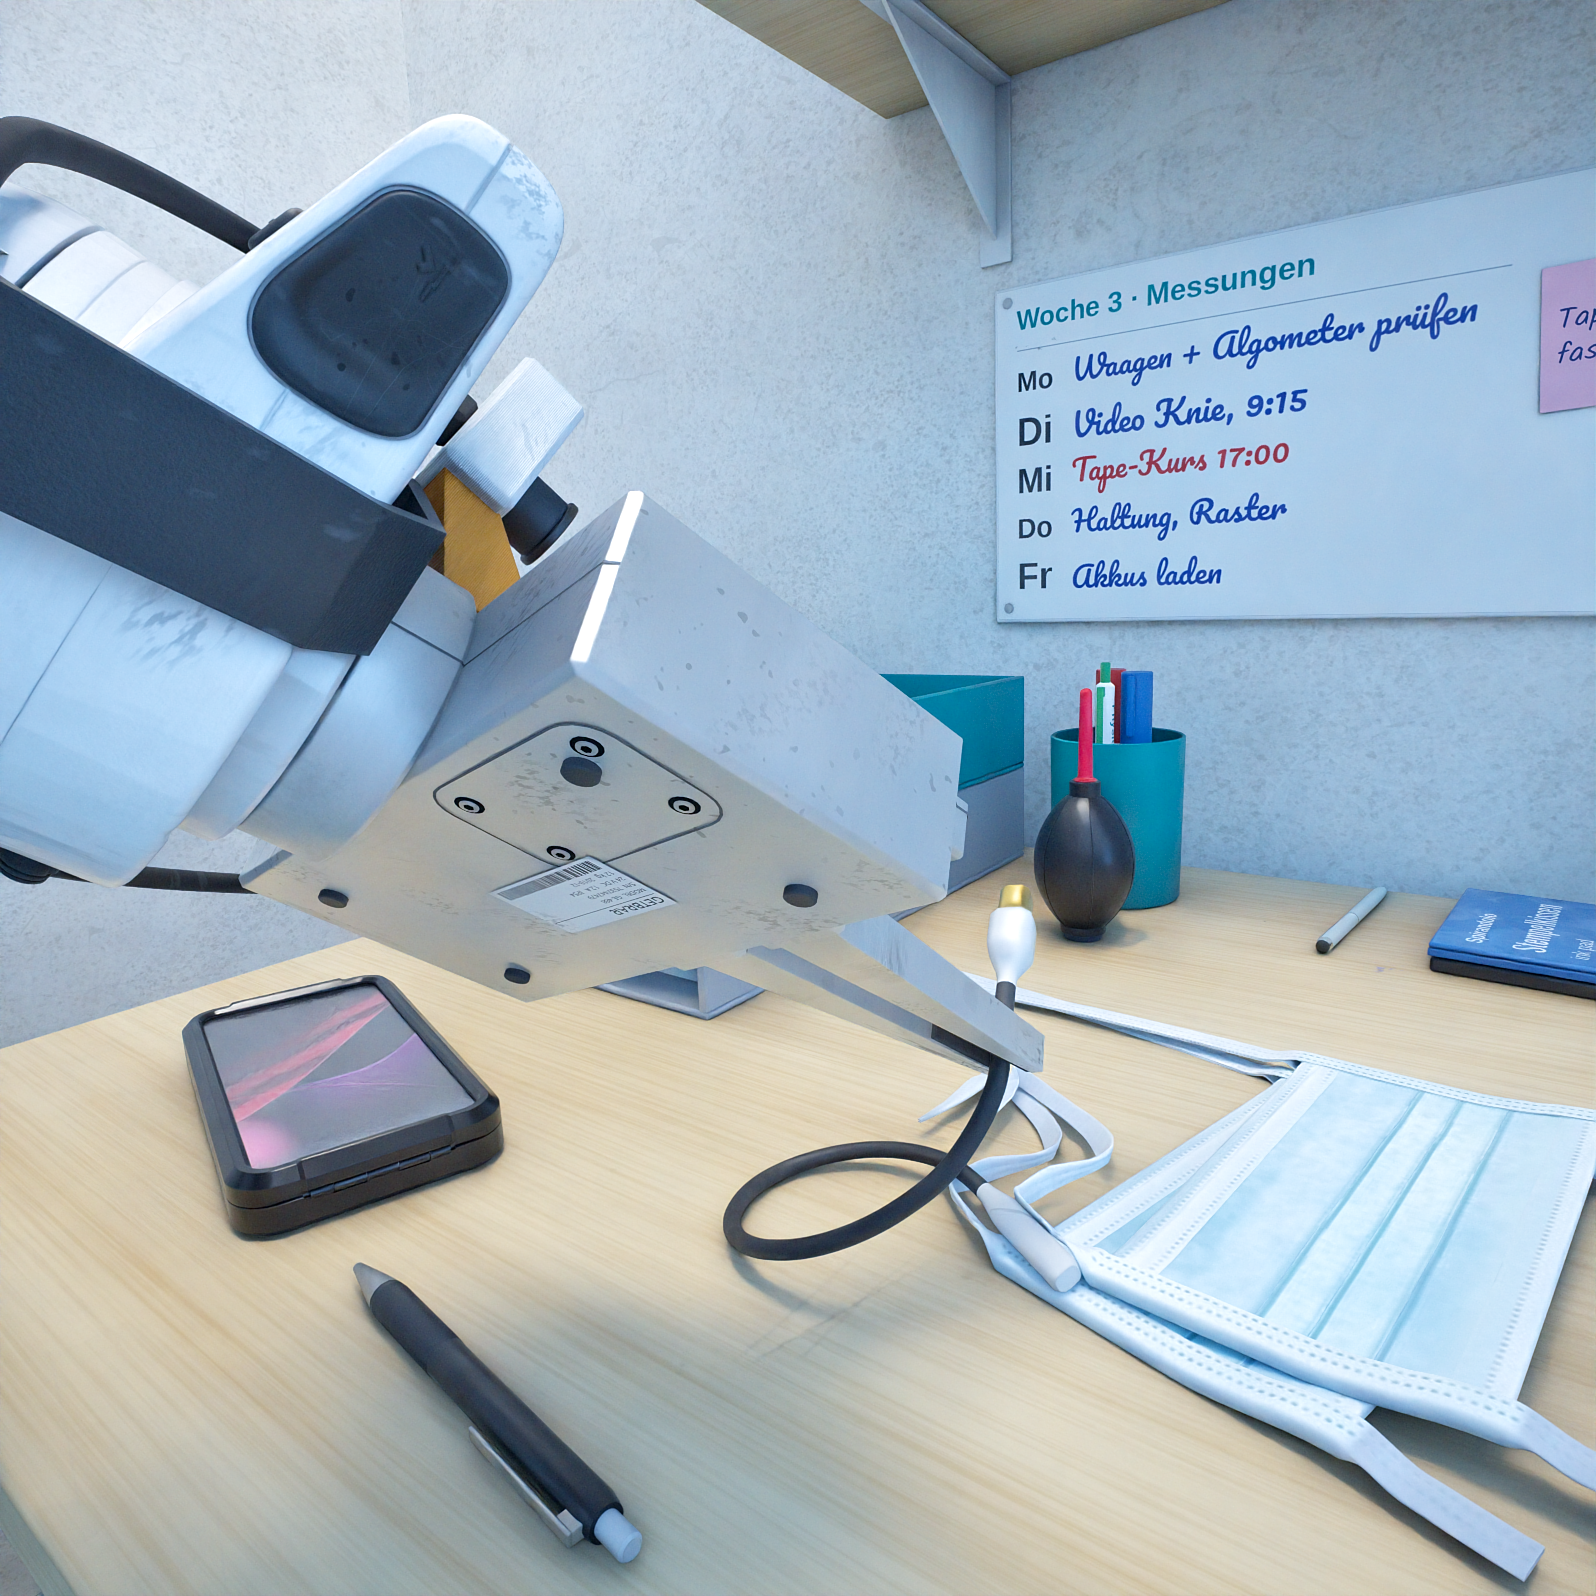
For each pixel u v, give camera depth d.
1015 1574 0.204
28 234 0.126
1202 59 0.635
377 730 0.159
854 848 0.161
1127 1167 0.347
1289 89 0.610
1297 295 0.619
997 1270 0.296
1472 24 0.553
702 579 0.152
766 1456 0.236
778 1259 0.285
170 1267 0.312
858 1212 0.328
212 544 0.124
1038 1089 0.385
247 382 0.128
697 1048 0.452
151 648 0.128
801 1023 0.474
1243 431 0.651
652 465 0.966
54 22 0.827
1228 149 0.636
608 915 0.202
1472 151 0.564
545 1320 0.284
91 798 0.135
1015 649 0.781
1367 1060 0.414
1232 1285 0.271
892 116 0.757
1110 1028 0.455
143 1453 0.242
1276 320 0.628
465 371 0.138
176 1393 0.261
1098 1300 0.276
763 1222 0.325
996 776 0.703
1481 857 0.622
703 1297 0.291
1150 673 0.616
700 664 0.147
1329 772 0.665
